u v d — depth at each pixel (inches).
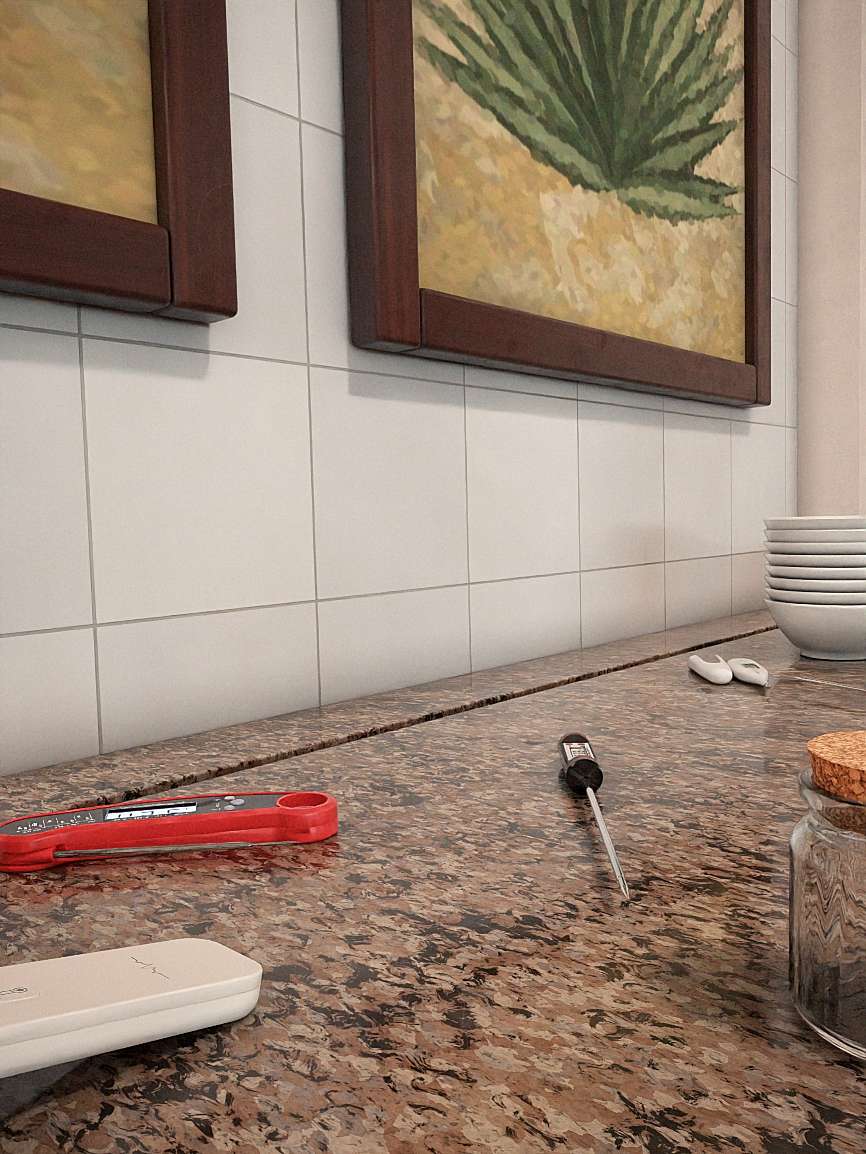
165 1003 10.80
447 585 36.18
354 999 12.28
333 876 16.49
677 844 17.64
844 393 59.07
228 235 26.50
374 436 33.08
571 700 31.25
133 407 26.18
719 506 53.22
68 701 25.02
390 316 31.32
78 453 25.03
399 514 34.12
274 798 19.01
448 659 36.34
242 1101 10.19
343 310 31.84
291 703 30.65
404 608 34.45
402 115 31.47
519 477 39.36
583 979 12.66
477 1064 10.77
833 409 59.59
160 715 27.08
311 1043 11.28
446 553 36.08
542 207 38.59
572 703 30.76
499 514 38.43
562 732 26.77
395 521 33.98
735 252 51.90
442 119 33.97
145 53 25.22
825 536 36.39
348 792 21.48
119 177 24.76
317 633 31.39
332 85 31.20
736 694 31.57
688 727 27.00
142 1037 10.62
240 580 29.02
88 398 25.20
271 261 29.55
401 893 15.68
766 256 53.26
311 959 13.42
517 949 13.57
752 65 51.74
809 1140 9.34
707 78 48.90
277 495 29.99
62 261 22.97
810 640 37.81
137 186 25.15
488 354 35.21
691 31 47.49
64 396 24.70
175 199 25.25
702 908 14.80
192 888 16.11
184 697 27.66
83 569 25.23
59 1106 10.18
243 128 28.63
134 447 26.24
